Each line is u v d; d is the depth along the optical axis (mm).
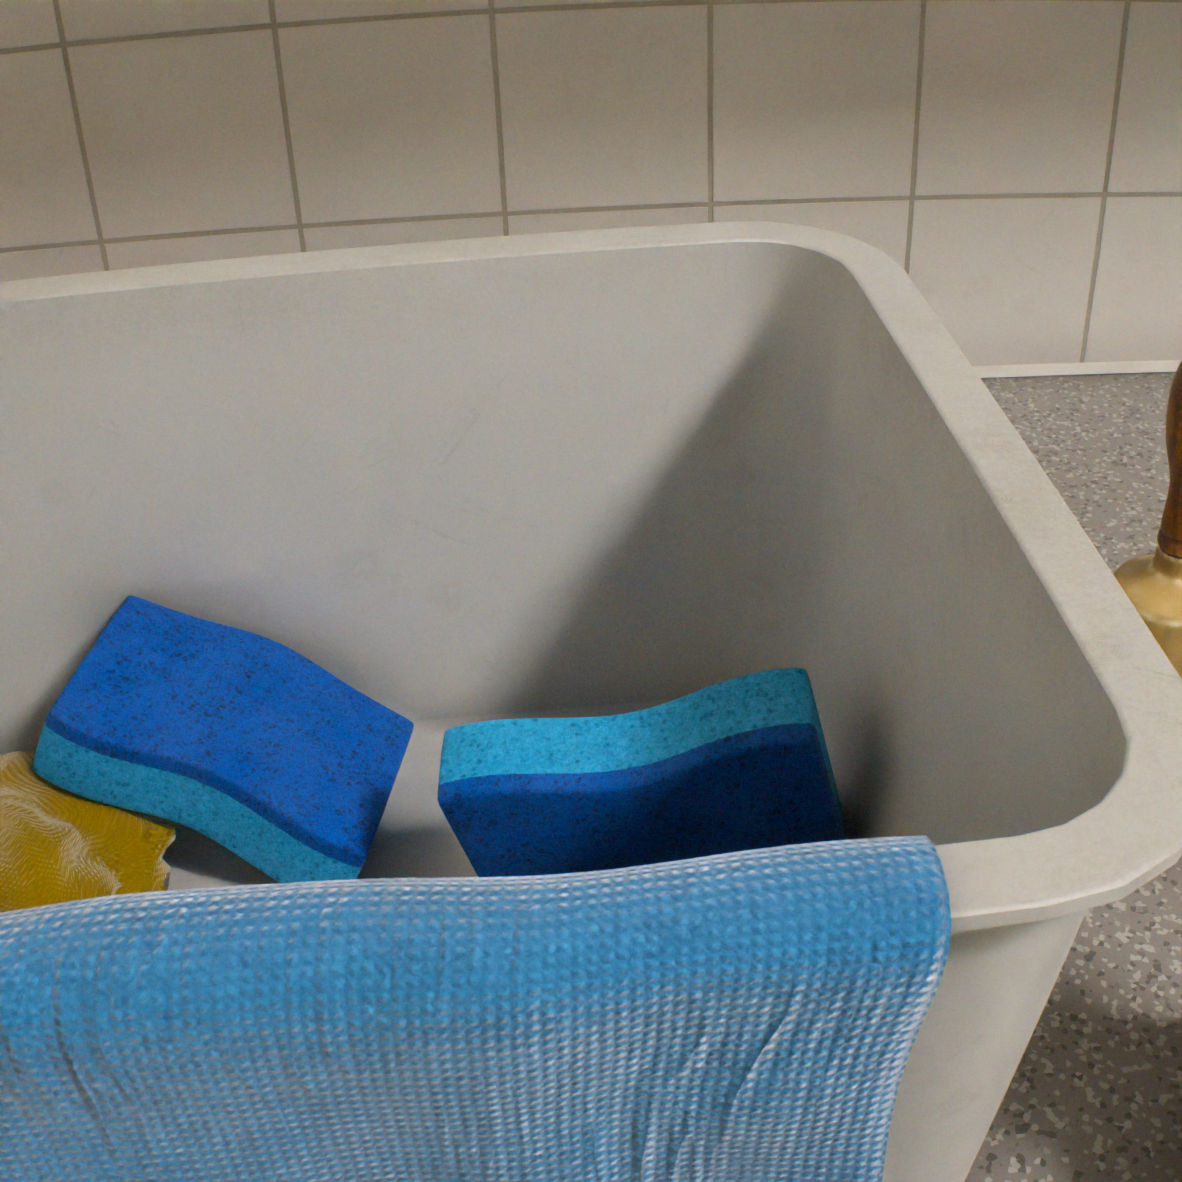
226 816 428
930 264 745
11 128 686
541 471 459
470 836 398
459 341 435
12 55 665
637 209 724
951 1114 275
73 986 206
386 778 449
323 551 466
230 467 449
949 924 210
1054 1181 391
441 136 699
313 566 469
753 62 684
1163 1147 397
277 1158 230
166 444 443
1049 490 308
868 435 396
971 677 322
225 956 209
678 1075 227
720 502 469
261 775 428
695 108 696
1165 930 463
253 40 669
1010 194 725
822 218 730
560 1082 222
